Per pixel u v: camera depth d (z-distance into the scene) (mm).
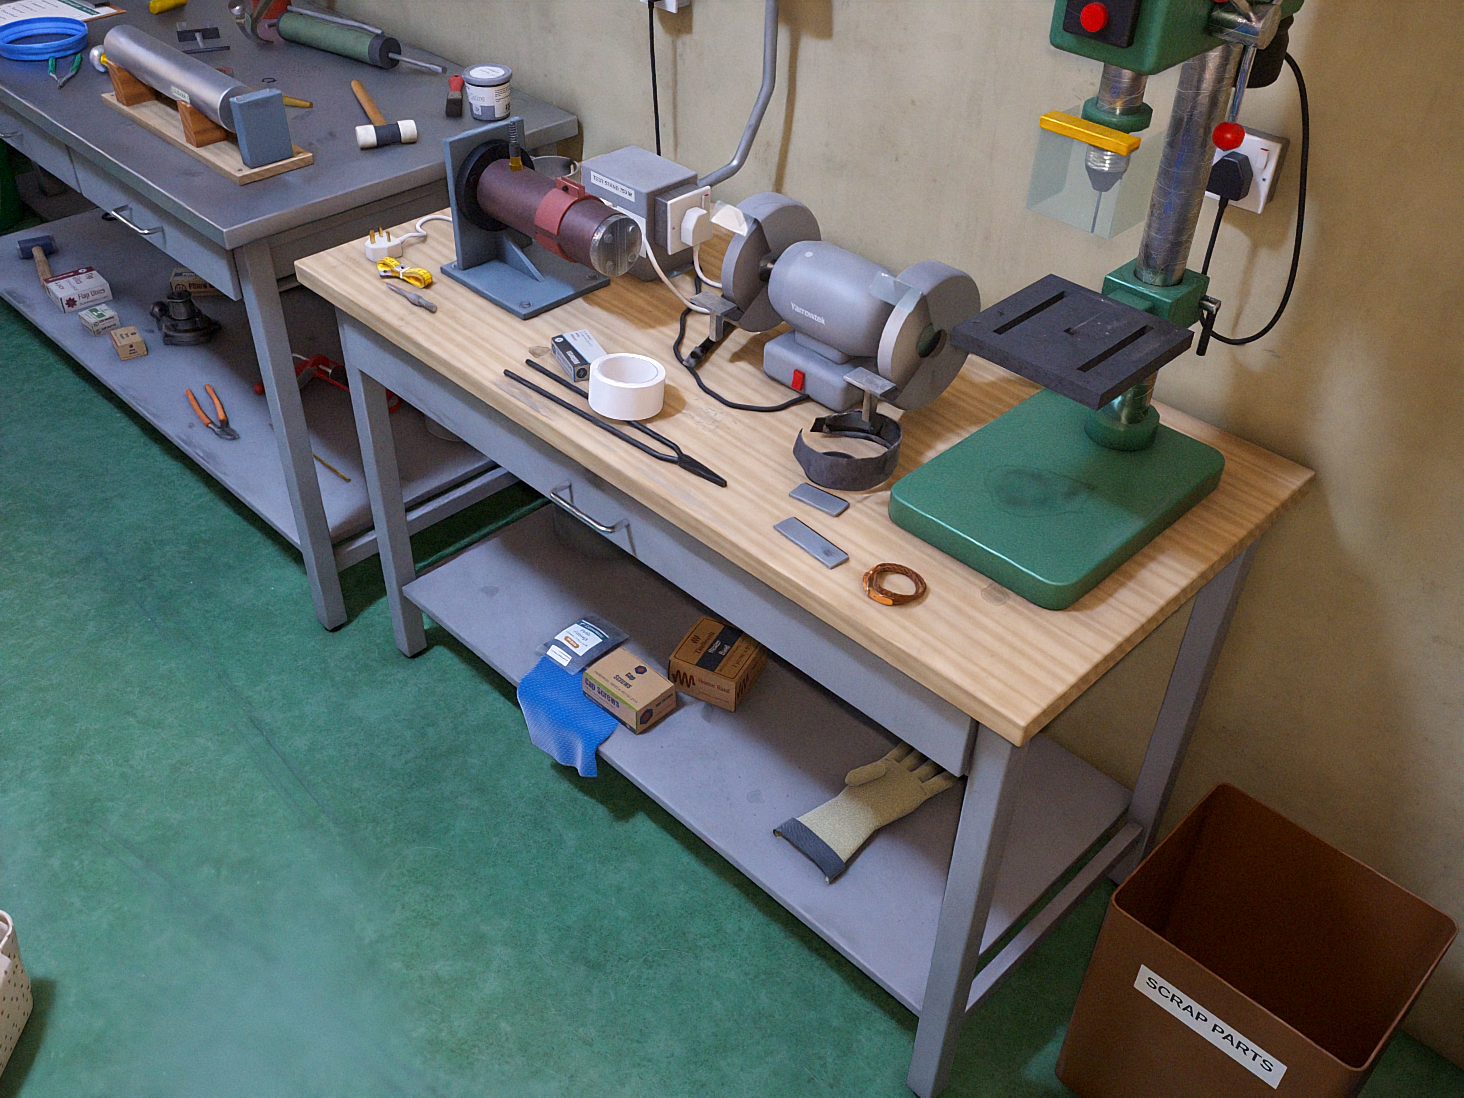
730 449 1724
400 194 2325
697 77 2226
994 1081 1960
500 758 2431
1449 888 1864
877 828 2064
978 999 1876
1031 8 1732
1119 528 1545
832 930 1934
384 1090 1928
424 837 2287
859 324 1709
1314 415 1698
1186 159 1450
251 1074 1942
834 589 1510
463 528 2959
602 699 2250
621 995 2057
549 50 2473
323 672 2595
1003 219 1909
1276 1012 1996
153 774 2383
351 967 2085
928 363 1706
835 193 2118
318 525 2523
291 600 2758
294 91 2543
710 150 2281
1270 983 1978
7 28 2712
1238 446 1756
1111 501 1586
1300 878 1848
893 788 2102
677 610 2473
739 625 1694
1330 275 1603
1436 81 1428
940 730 1495
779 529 1587
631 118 2391
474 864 2245
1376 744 1847
